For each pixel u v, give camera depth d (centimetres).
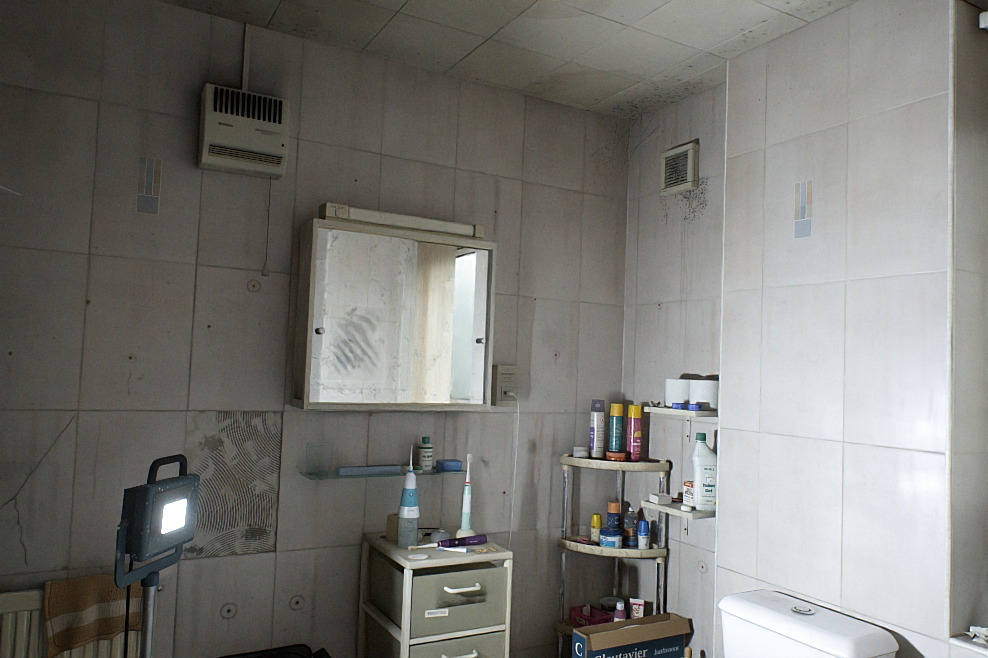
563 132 279.0
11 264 191.7
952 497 167.8
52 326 195.9
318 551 229.3
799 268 206.6
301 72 230.4
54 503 195.1
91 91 201.7
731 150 231.3
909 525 175.3
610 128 290.1
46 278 195.5
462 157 257.5
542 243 273.0
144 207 207.3
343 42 232.2
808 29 208.6
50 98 196.9
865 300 188.6
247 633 218.3
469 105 259.3
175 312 210.8
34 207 194.5
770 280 215.2
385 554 216.6
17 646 185.3
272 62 226.0
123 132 205.3
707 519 247.0
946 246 171.5
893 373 180.9
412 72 248.9
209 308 215.3
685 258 263.3
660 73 246.8
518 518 265.1
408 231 231.0
